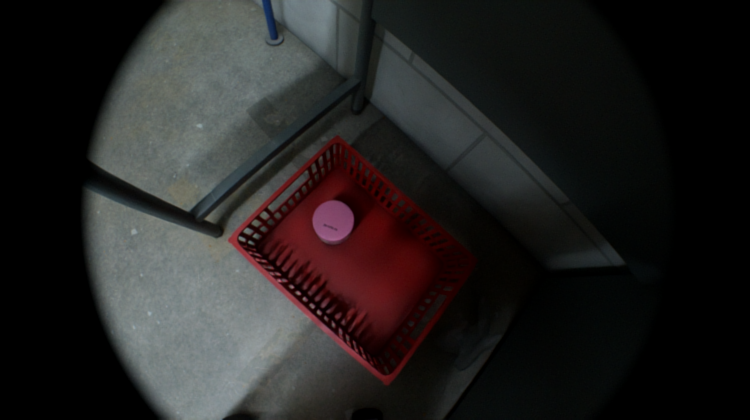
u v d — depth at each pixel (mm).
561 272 706
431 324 500
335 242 611
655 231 345
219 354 566
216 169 660
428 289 669
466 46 374
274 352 589
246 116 706
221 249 620
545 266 744
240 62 741
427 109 632
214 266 608
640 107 258
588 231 533
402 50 548
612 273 558
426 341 654
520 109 388
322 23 657
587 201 413
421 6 373
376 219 698
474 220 752
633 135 288
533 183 559
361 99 701
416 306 650
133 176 616
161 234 601
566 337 507
